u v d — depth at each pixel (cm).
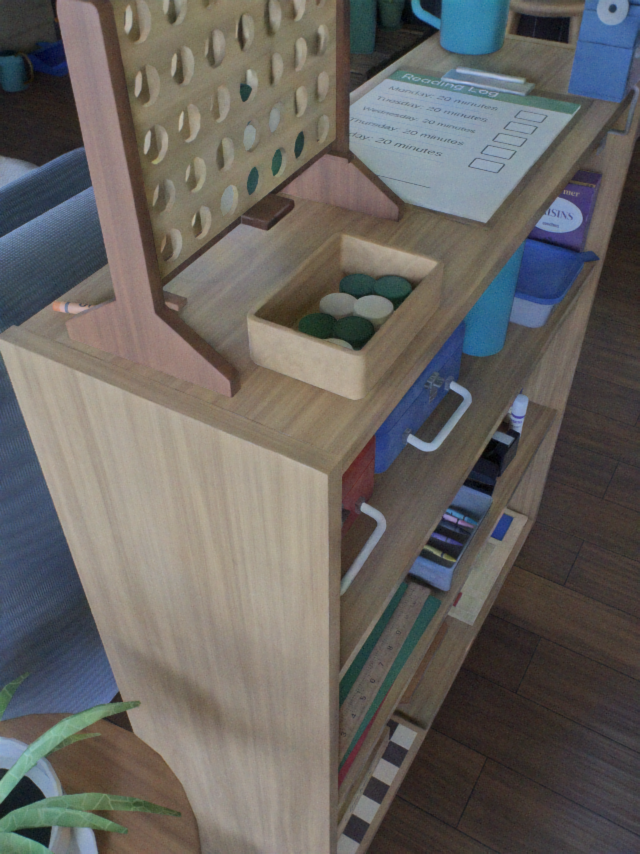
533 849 120.1
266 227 59.1
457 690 138.7
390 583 77.1
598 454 179.5
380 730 96.1
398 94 89.7
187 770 98.7
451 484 86.3
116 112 43.7
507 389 97.4
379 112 86.2
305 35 59.1
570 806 124.6
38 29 366.7
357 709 95.9
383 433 83.1
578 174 107.4
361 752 94.0
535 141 80.7
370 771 116.5
